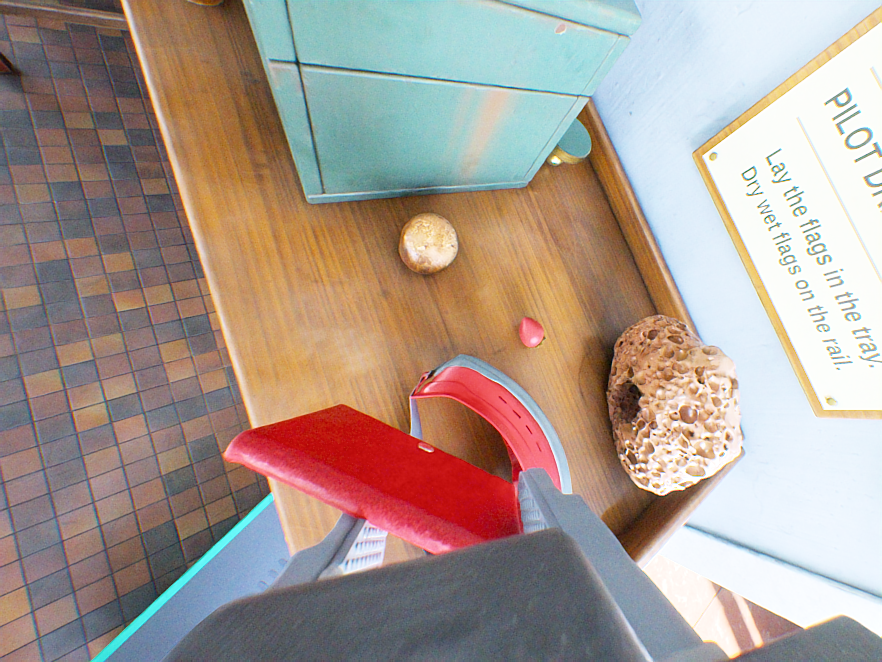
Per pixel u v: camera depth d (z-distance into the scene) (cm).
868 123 20.9
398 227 26.8
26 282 77.7
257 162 23.3
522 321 27.5
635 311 37.0
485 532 11.4
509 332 28.9
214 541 80.3
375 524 10.4
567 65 20.5
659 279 36.8
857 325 24.1
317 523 19.5
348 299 23.6
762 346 31.0
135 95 97.3
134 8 22.4
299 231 23.3
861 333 24.0
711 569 43.6
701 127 30.0
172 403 83.4
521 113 23.1
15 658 64.0
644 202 37.1
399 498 10.8
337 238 24.4
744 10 25.1
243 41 25.1
